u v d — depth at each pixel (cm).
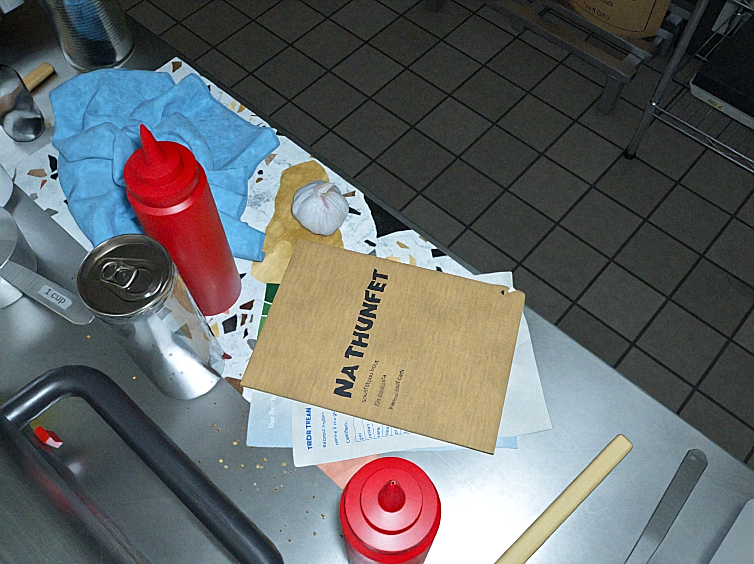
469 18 211.5
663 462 54.1
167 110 69.8
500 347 58.2
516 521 51.8
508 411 55.9
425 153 185.2
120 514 51.9
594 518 51.9
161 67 74.9
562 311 161.9
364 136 188.0
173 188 45.8
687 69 201.2
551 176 181.6
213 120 70.6
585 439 54.9
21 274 56.2
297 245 63.2
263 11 212.6
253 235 60.3
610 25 183.6
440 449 54.4
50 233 64.3
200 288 55.5
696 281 166.1
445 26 209.7
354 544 36.4
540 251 170.1
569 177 181.4
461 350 58.0
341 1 215.0
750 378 153.9
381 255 63.2
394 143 186.9
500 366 57.4
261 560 41.4
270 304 60.6
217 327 59.5
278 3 214.4
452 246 170.7
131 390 56.8
